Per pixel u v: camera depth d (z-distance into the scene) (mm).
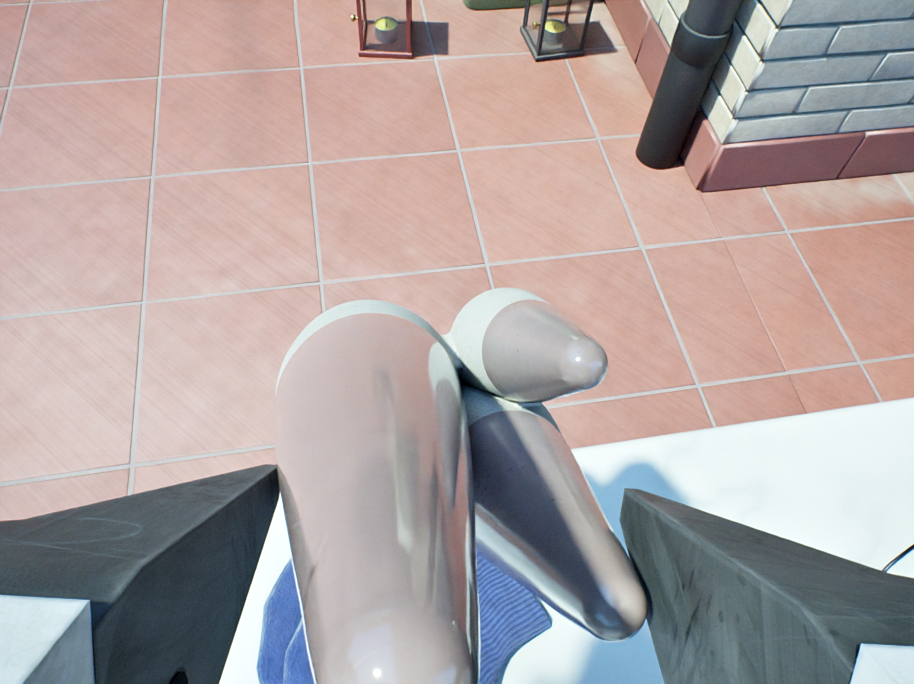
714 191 1526
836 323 1354
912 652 51
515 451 137
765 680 65
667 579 92
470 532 55
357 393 80
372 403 75
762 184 1532
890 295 1398
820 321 1353
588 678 296
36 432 1144
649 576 99
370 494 52
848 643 56
